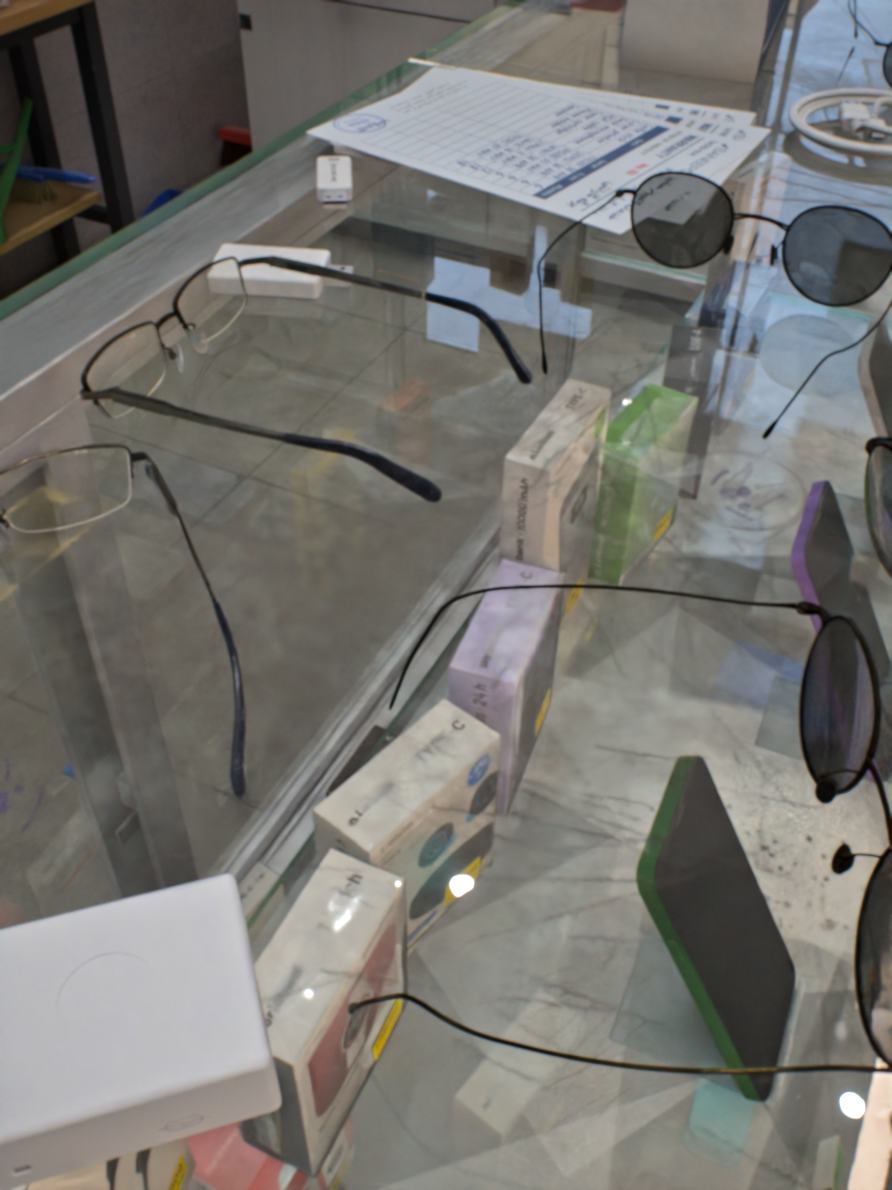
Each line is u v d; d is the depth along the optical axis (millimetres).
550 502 597
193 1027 227
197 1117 228
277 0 2361
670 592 311
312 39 2379
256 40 2441
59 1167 224
